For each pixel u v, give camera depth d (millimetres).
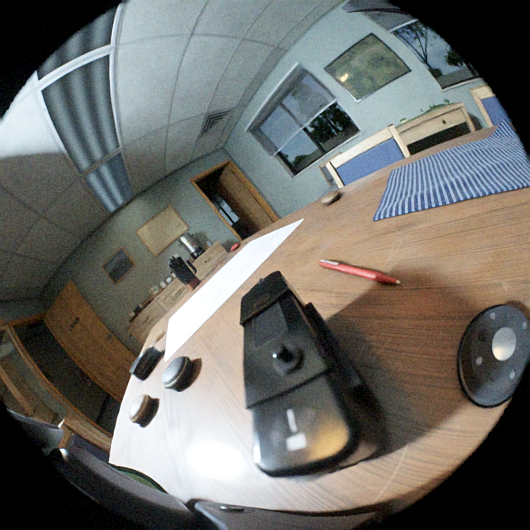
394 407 53
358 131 1582
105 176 1372
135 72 533
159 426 144
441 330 63
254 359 65
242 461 70
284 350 52
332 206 467
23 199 422
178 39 432
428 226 134
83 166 950
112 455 85
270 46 907
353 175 769
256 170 3175
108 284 2042
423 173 207
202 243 2863
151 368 360
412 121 691
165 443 110
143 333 1835
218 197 4696
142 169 1915
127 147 1310
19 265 633
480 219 66
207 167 3035
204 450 91
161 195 2586
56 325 1310
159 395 221
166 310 2032
